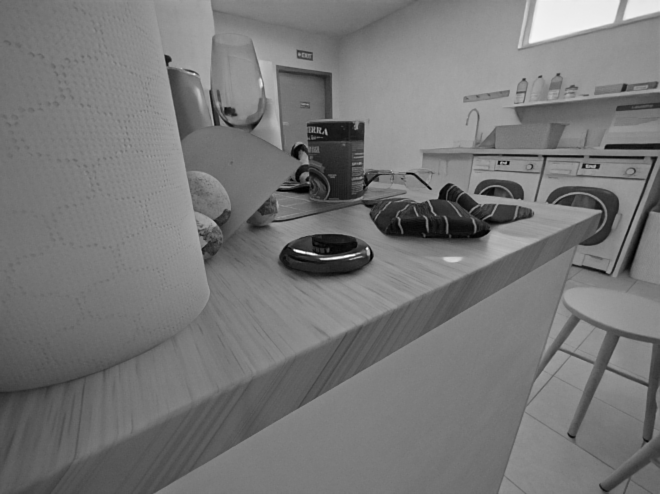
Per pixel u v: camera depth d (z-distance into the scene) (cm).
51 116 8.9
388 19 389.4
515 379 36.7
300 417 14.4
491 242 25.4
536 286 30.5
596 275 218.3
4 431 9.3
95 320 11.0
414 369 20.0
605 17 235.3
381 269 20.5
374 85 434.5
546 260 28.4
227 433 11.4
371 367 16.8
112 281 11.1
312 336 13.5
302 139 503.1
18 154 8.6
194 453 10.7
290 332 13.8
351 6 362.1
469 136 336.5
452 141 354.7
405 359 18.8
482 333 25.4
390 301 16.3
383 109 430.8
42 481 8.0
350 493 19.8
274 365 11.9
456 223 25.7
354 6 362.3
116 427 9.3
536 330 35.7
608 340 90.9
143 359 12.3
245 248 25.2
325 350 13.3
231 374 11.4
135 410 9.9
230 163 28.8
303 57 447.6
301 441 15.0
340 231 29.4
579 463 92.4
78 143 9.5
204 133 31.5
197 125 54.5
